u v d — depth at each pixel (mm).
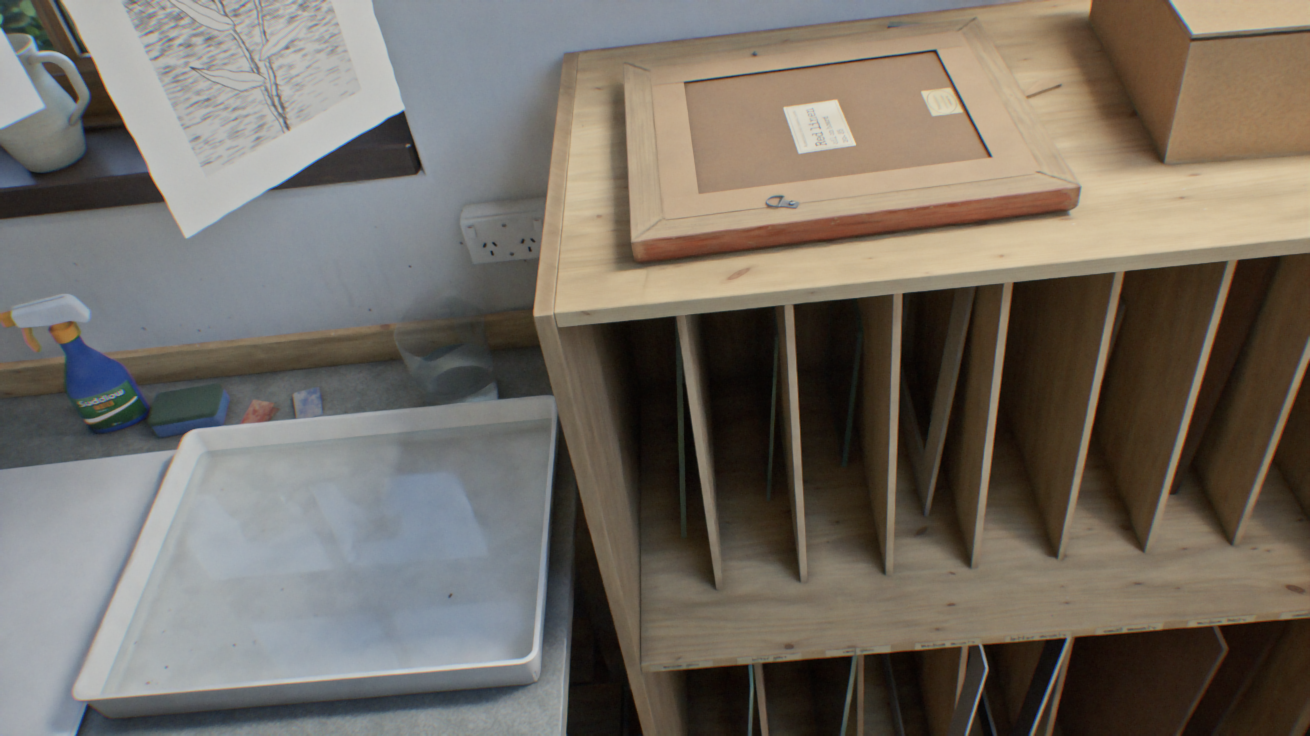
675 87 1151
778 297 934
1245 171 983
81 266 1531
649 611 1369
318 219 1488
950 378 1275
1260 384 1231
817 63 1156
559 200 1069
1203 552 1346
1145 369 1287
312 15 1059
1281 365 1179
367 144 1418
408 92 1363
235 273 1547
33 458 1541
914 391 1607
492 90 1365
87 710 1220
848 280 929
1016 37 1216
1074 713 1809
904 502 1454
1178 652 1421
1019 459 1488
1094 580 1333
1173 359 1201
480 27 1308
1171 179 987
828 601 1351
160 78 964
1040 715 1591
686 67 1181
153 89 963
